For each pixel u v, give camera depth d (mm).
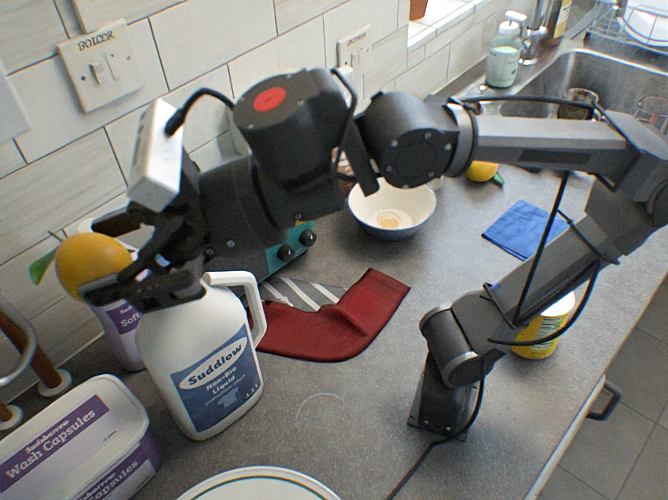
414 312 866
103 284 440
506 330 624
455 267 927
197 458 717
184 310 589
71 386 798
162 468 710
